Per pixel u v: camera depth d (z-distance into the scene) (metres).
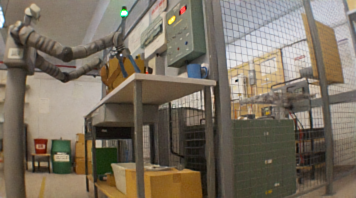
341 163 2.716
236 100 4.380
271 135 1.641
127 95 1.555
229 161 1.324
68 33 5.705
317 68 1.952
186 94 1.591
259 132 1.592
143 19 2.491
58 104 4.812
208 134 1.317
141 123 1.162
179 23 1.592
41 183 2.934
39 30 5.342
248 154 1.520
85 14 4.896
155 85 1.316
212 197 1.262
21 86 1.497
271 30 3.967
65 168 4.129
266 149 1.494
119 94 1.515
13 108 1.434
